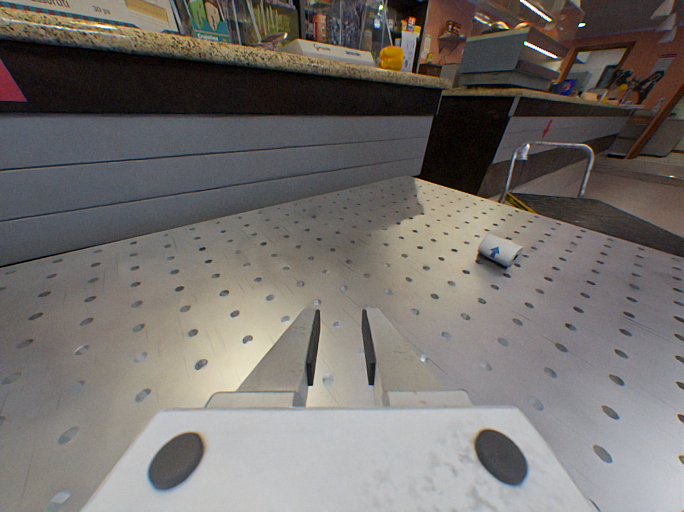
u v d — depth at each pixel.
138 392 0.217
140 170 0.501
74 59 0.377
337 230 0.504
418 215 0.589
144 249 0.415
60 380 0.223
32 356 0.242
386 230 0.513
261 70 0.539
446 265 0.409
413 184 0.816
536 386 0.236
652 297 0.359
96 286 0.332
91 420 0.197
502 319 0.309
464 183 1.617
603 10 3.849
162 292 0.327
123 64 0.411
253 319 0.294
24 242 0.449
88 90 0.401
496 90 1.267
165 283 0.343
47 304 0.301
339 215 0.571
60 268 0.362
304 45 0.619
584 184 1.198
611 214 0.984
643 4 3.576
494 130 1.371
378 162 0.934
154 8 0.437
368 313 0.102
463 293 0.350
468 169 1.564
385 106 0.807
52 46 0.360
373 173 0.947
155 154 0.504
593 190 3.475
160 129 0.489
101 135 0.442
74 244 0.494
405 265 0.405
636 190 3.568
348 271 0.384
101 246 0.418
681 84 4.420
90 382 0.223
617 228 0.868
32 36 0.334
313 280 0.361
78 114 0.413
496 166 1.543
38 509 0.155
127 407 0.206
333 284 0.355
